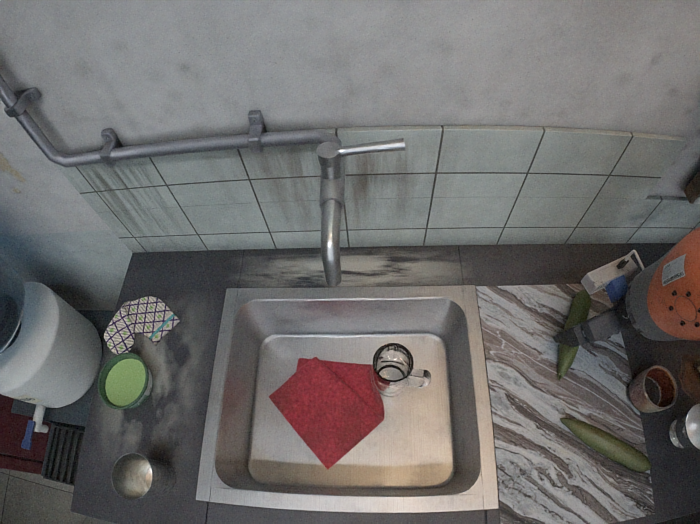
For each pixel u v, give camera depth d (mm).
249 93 503
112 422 650
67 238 819
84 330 908
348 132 545
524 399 615
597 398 599
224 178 632
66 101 499
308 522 551
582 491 526
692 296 326
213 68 468
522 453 571
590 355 638
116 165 603
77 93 488
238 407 728
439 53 443
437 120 533
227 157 591
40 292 830
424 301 737
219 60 458
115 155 545
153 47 437
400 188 643
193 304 764
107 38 420
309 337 880
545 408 603
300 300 750
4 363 728
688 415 537
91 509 569
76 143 572
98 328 1021
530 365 643
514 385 629
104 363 711
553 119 513
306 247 807
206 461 606
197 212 713
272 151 580
